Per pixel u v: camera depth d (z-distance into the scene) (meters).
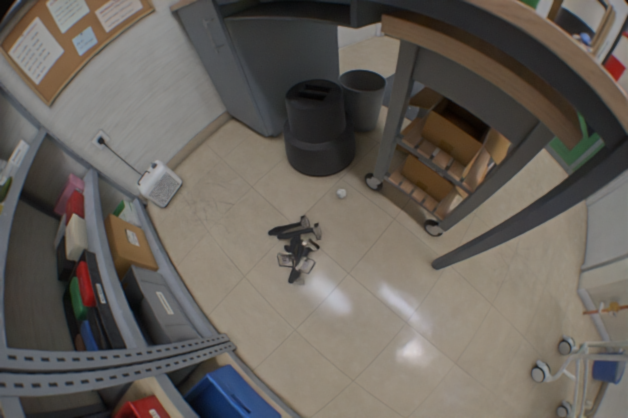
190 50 0.727
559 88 0.112
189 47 0.708
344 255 0.898
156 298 0.656
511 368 0.606
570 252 0.734
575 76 0.077
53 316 0.297
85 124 0.512
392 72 1.353
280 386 0.723
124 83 0.571
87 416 0.176
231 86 0.847
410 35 0.265
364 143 1.096
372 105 0.927
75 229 0.436
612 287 0.347
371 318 0.797
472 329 0.721
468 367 0.661
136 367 0.297
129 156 0.855
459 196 0.942
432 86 0.382
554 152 0.936
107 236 0.642
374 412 0.648
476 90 0.305
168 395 0.311
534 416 0.434
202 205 1.055
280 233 0.934
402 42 0.326
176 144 1.087
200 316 0.763
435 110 0.528
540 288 0.715
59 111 0.339
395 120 0.547
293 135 0.906
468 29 0.159
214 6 0.386
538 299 0.698
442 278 0.819
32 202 0.366
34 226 0.354
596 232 0.627
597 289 0.468
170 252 0.977
